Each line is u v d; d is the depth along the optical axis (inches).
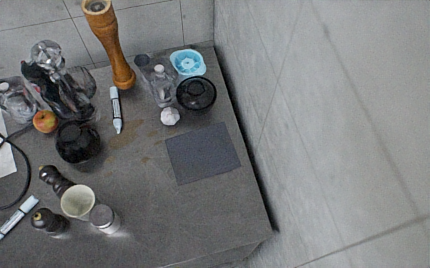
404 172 13.14
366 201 16.41
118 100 38.41
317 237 24.06
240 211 33.98
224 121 37.87
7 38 37.61
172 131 37.58
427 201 12.25
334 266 22.18
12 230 32.96
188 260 32.01
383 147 14.10
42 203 34.08
